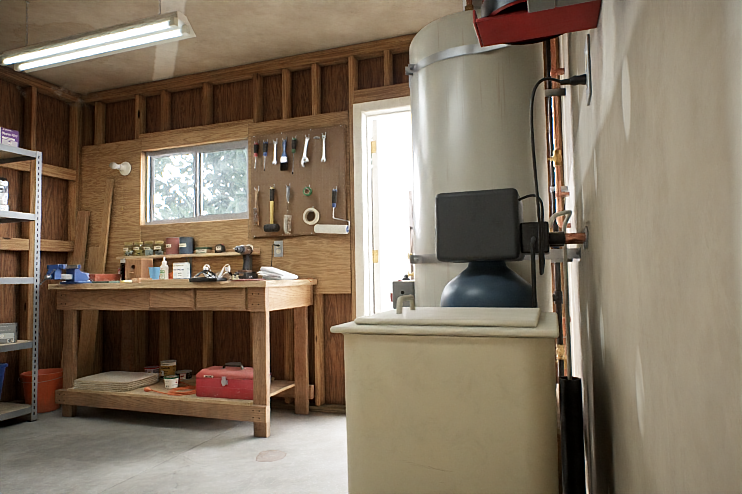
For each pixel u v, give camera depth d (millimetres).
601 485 1034
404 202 4191
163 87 3970
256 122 3679
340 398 3442
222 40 3338
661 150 368
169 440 2856
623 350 617
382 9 2985
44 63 2818
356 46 3424
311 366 3527
